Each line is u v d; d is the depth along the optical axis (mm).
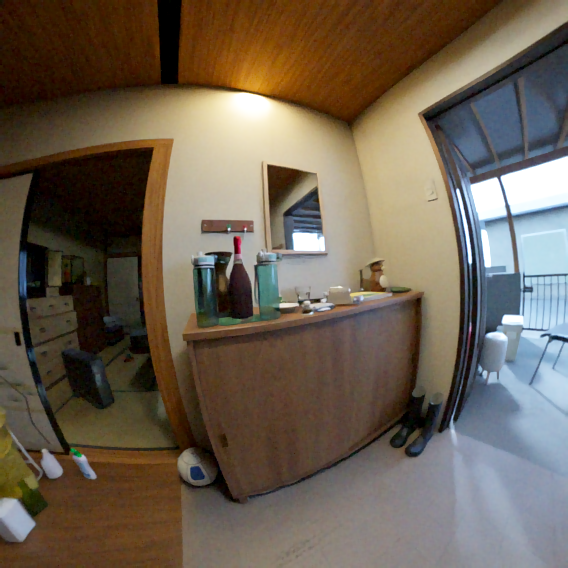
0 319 337
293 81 927
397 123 947
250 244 969
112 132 644
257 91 1003
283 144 1079
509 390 710
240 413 532
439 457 543
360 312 742
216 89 898
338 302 802
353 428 758
